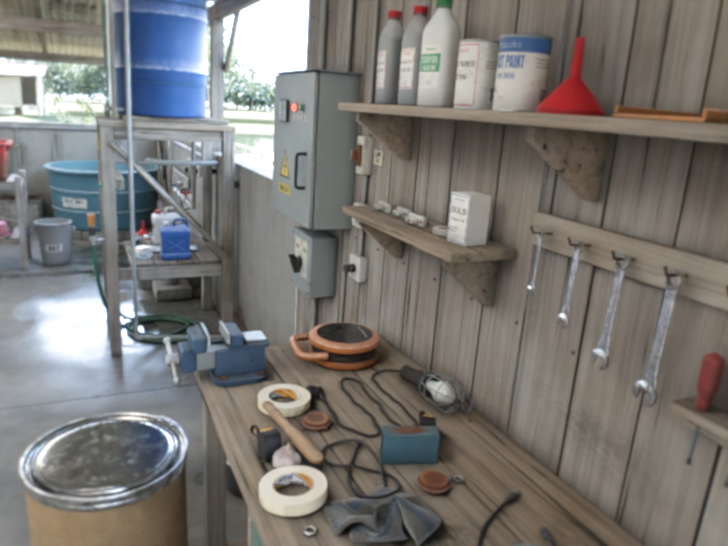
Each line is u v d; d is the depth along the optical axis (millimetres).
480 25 1424
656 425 1036
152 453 1594
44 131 7046
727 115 719
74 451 1575
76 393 3194
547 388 1284
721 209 907
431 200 1671
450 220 1382
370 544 1024
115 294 3592
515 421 1388
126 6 3175
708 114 707
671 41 967
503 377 1421
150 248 3925
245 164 3734
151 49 3424
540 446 1314
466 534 1065
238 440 1312
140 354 3733
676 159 973
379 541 1014
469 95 1245
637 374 1068
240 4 3644
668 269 975
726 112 717
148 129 3438
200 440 2841
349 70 2090
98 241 3493
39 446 1600
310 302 2618
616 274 1032
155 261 3736
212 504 1805
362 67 2020
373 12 1924
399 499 1053
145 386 3328
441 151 1611
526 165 1306
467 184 1511
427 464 1272
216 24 4276
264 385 1577
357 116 1656
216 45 4315
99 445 1611
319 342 1700
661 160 999
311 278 2289
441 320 1657
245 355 1586
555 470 1274
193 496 2435
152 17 3377
